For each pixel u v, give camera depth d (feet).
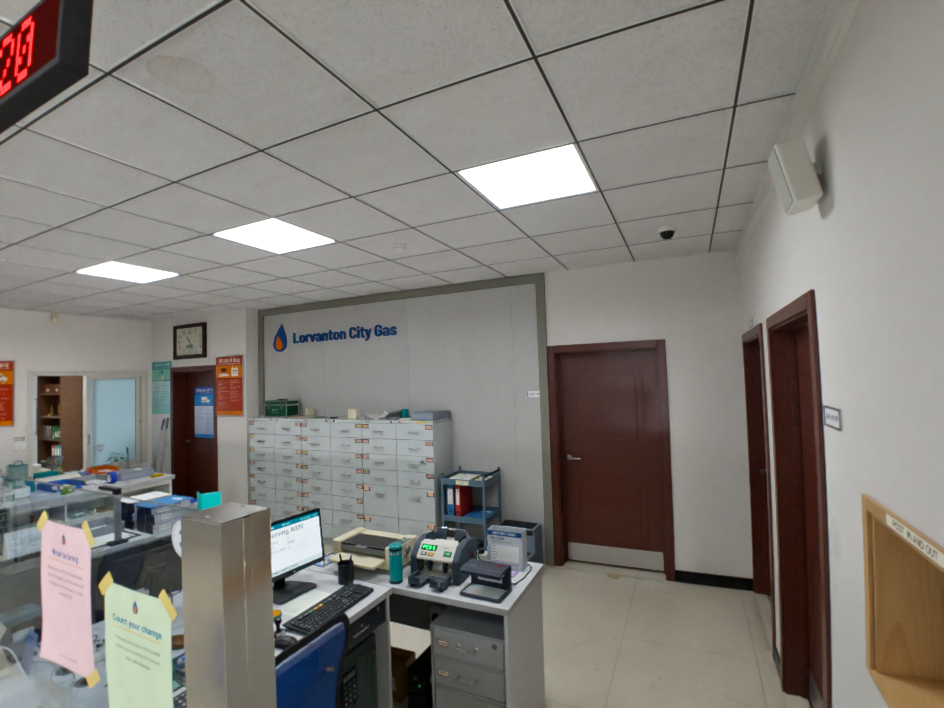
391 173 7.269
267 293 16.548
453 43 4.434
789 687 7.929
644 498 13.617
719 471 12.390
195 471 21.609
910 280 3.056
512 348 15.067
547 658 9.450
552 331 14.524
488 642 6.880
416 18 4.096
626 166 7.246
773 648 8.919
